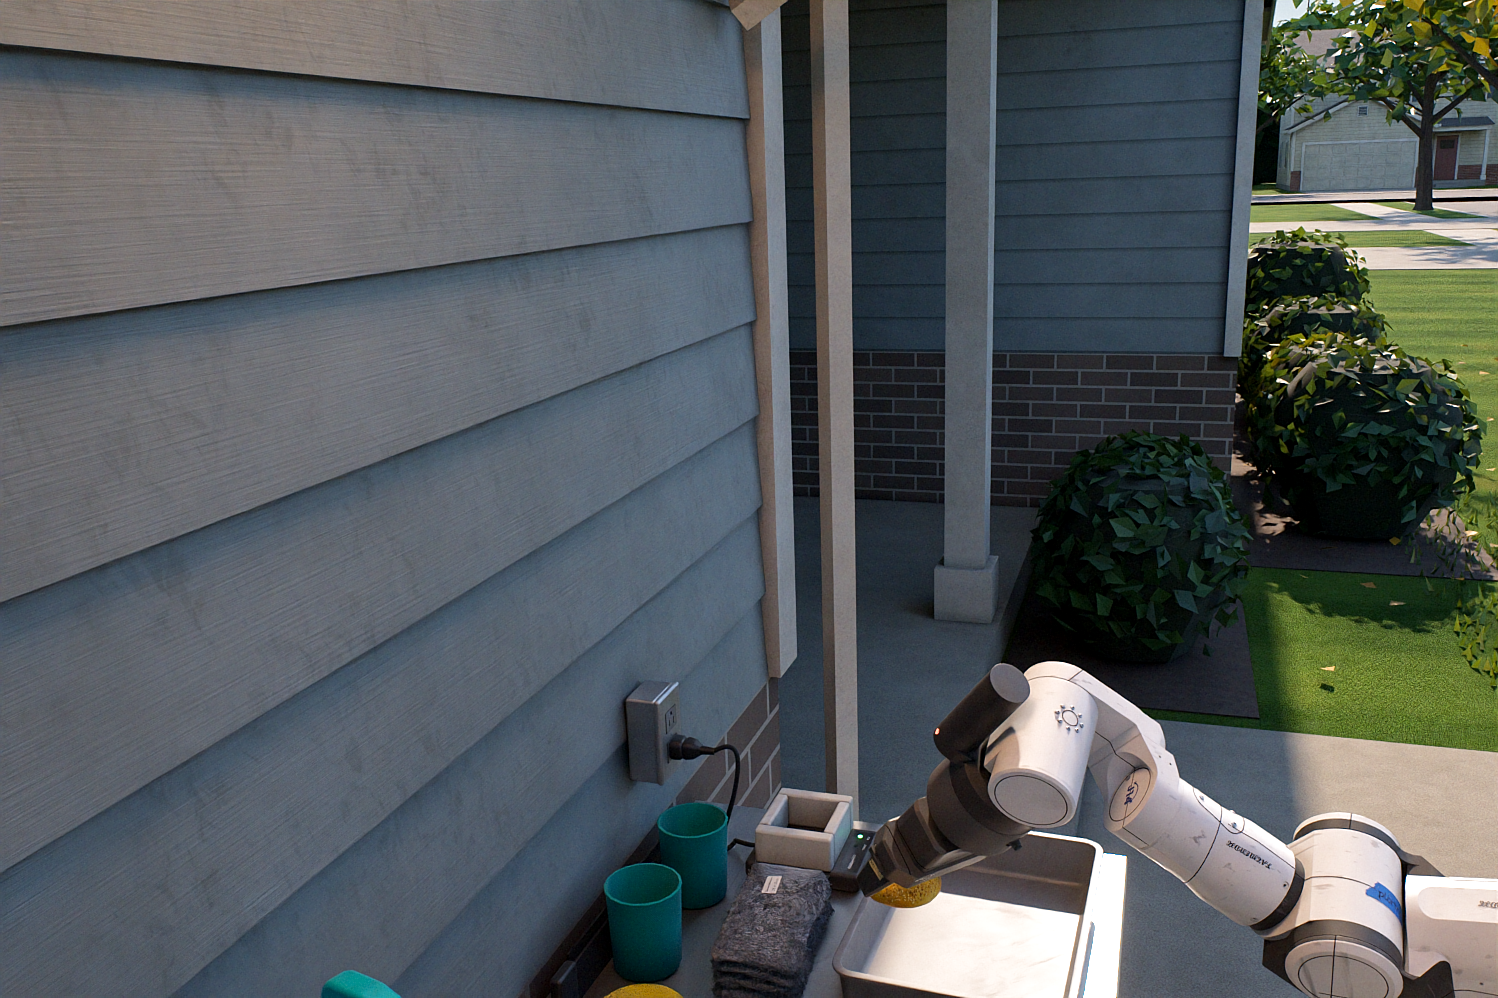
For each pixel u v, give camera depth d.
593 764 1.479
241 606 0.904
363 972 1.062
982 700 0.952
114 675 0.796
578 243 1.376
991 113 4.058
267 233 0.907
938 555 5.228
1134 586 4.208
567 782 1.417
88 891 0.787
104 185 0.770
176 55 0.814
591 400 1.447
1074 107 5.431
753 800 2.087
